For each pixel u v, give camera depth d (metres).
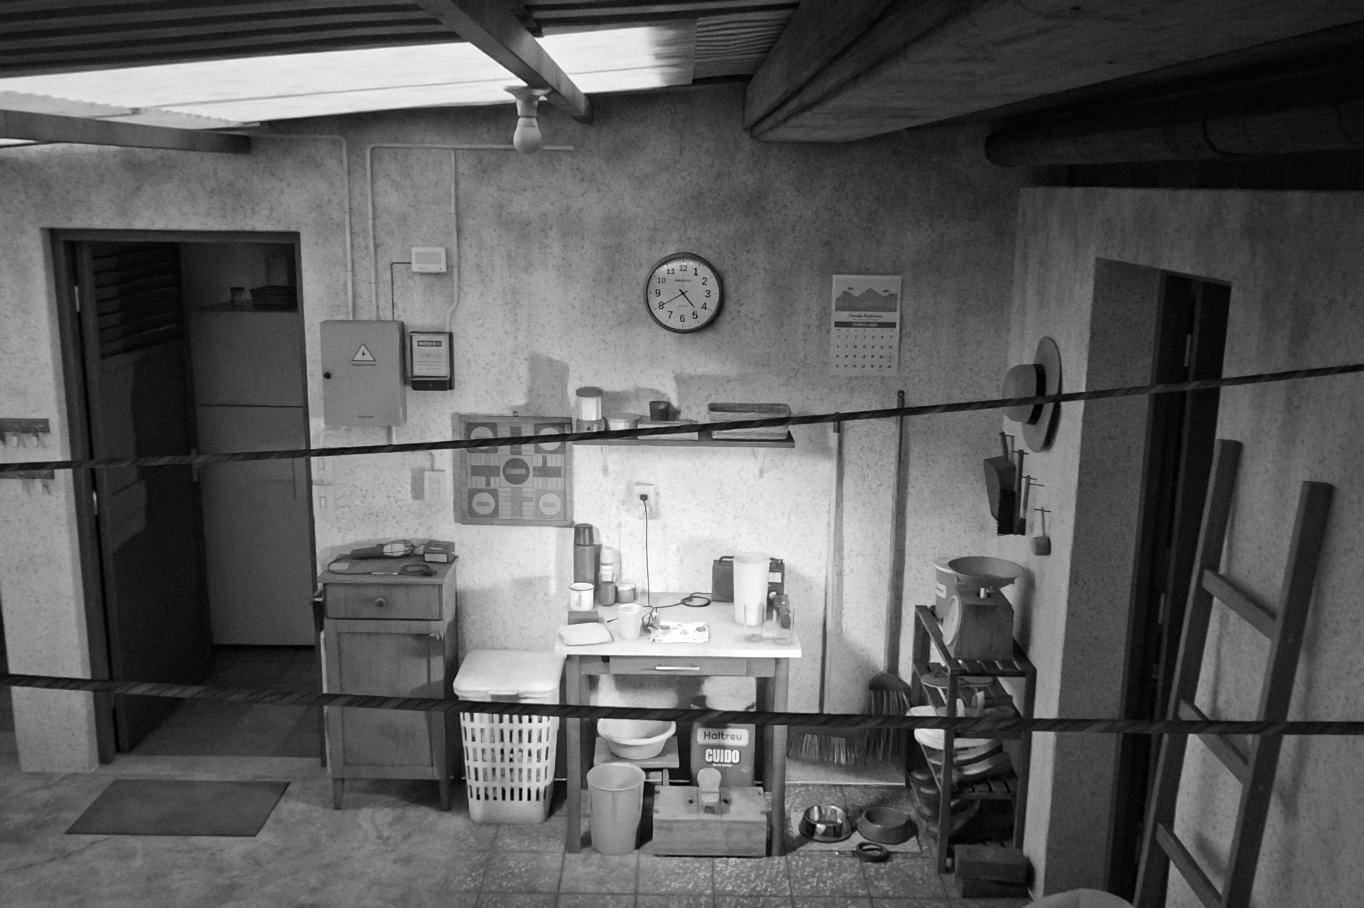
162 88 2.908
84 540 4.655
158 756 4.918
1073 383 3.683
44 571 4.608
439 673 4.391
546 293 4.386
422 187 4.310
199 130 3.822
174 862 4.162
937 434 4.490
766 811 4.557
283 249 7.150
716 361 4.436
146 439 5.061
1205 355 3.496
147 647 5.110
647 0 2.240
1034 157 3.659
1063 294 3.791
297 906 3.922
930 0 1.107
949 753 4.068
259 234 4.414
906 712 4.718
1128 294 3.536
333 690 4.406
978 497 4.539
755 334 4.415
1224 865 2.626
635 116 4.258
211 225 4.339
